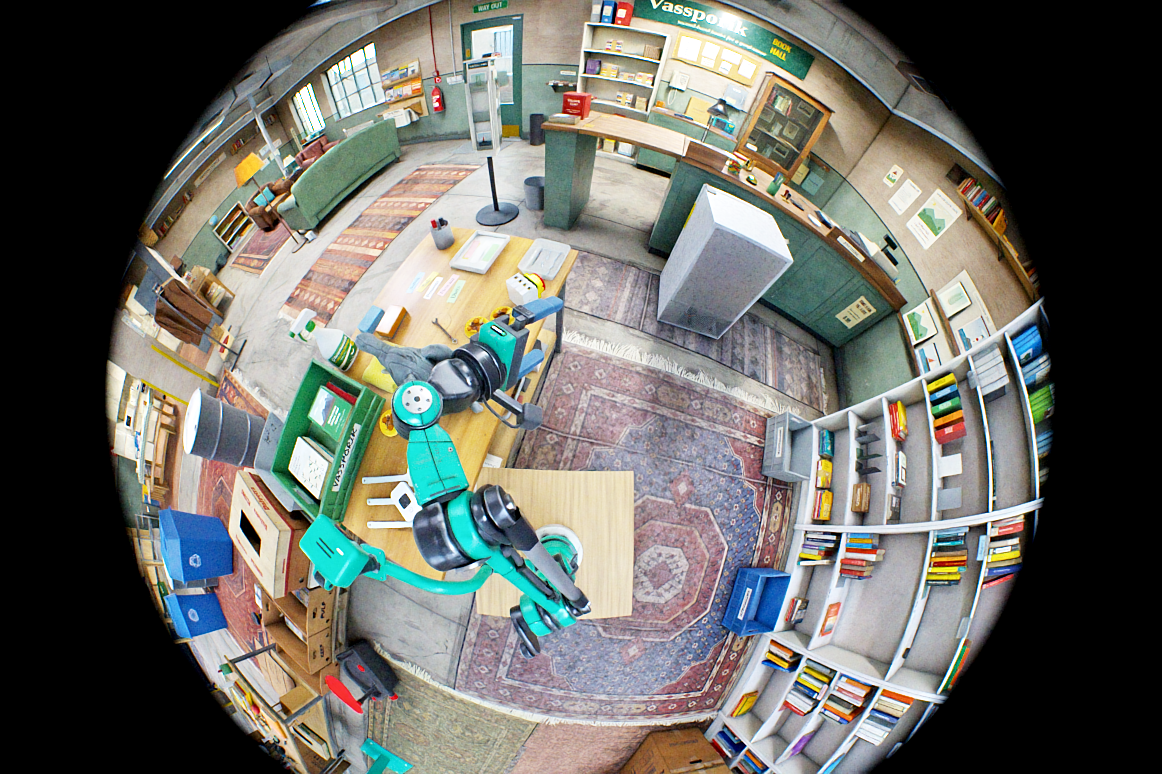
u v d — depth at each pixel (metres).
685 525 1.335
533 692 0.911
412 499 0.563
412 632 0.960
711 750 0.503
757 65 0.832
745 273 1.140
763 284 1.158
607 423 1.484
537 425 0.240
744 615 1.000
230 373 1.206
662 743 0.659
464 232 0.893
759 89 1.110
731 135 1.779
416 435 0.169
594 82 1.724
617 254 1.929
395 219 1.939
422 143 2.734
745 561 1.276
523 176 2.274
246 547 0.425
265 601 0.505
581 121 1.169
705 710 0.859
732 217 0.980
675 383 1.605
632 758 0.653
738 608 1.075
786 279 1.585
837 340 1.786
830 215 1.918
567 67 1.557
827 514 1.208
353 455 0.542
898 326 1.092
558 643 1.056
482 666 0.946
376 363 0.679
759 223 1.014
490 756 0.600
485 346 0.231
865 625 0.520
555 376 1.542
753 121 1.403
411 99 1.854
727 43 0.727
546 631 0.234
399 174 2.307
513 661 0.985
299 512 0.753
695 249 1.156
